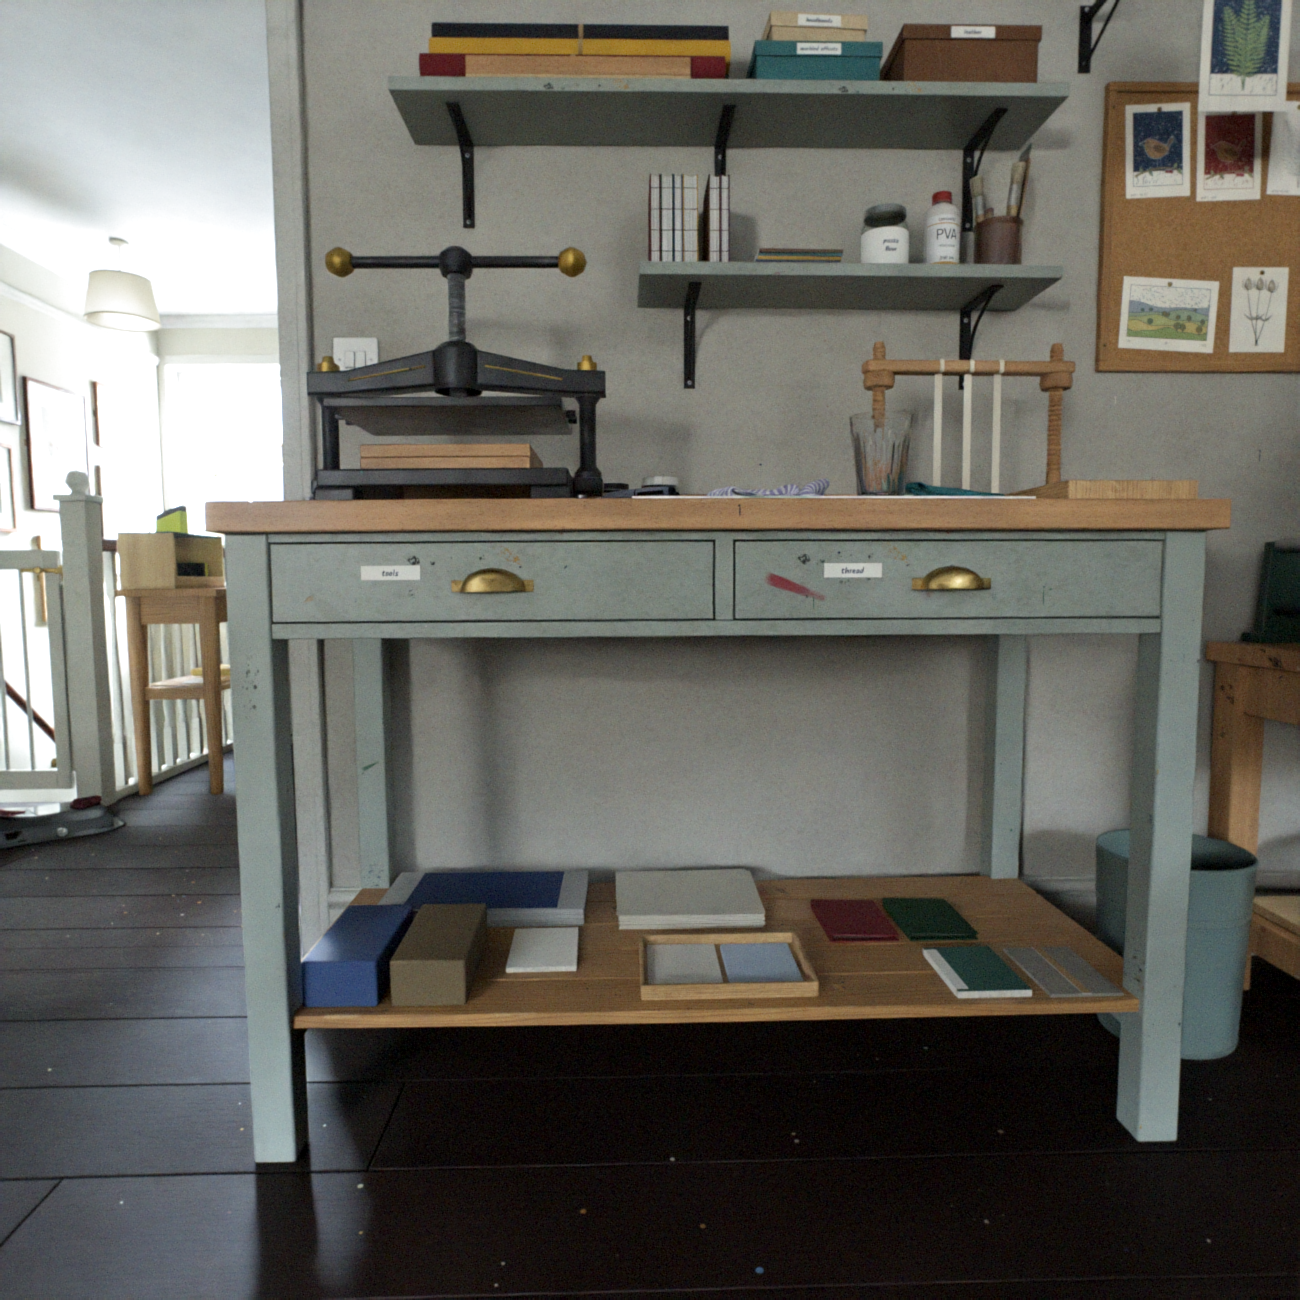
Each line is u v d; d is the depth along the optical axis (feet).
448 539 3.652
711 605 3.707
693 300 5.152
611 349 5.519
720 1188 3.688
